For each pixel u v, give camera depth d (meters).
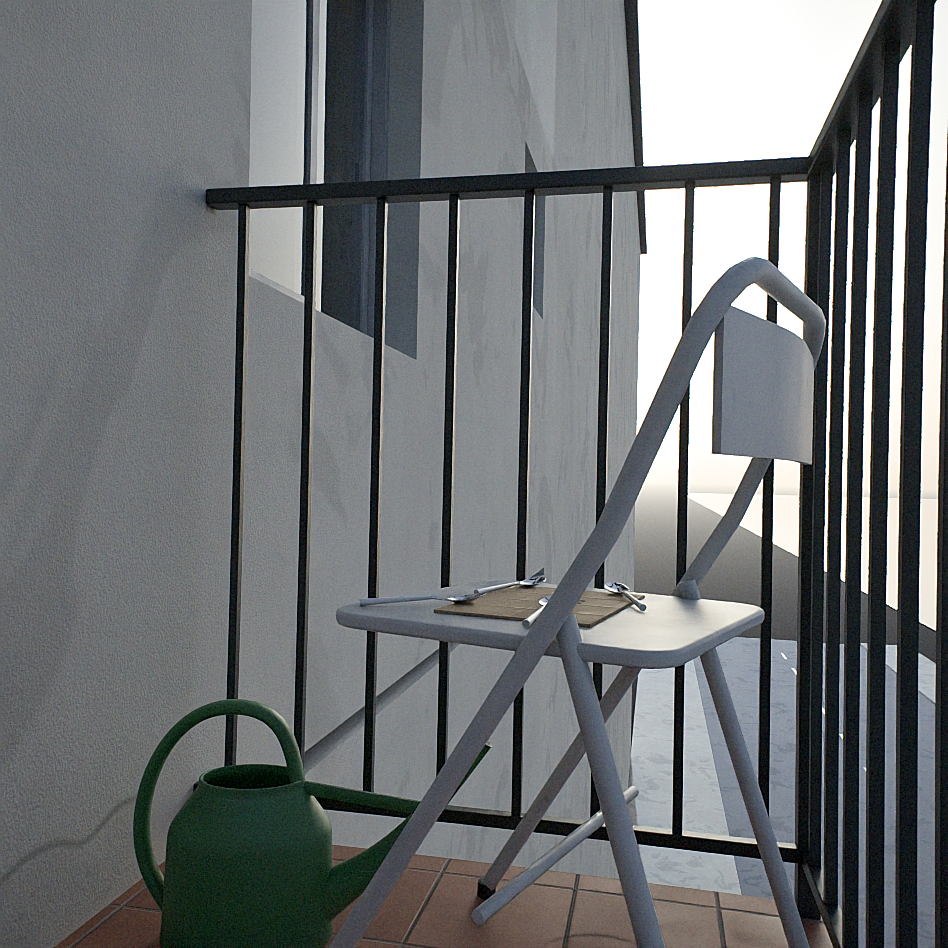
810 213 1.202
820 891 1.080
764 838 0.987
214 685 1.453
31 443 1.020
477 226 3.438
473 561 3.494
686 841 1.231
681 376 0.676
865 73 0.910
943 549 0.638
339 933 0.837
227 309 1.469
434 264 2.799
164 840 1.318
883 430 0.843
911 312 0.742
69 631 1.093
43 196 1.034
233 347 1.492
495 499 3.944
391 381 2.373
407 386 2.525
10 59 0.982
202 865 1.043
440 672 1.313
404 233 2.626
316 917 1.071
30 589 1.024
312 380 1.370
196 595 1.389
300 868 1.057
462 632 0.803
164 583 1.298
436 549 2.899
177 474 1.326
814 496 1.154
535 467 5.222
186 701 1.367
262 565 1.618
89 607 1.129
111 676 1.178
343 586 2.040
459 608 0.900
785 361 0.788
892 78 0.846
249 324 1.548
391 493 2.394
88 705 1.133
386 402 2.333
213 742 1.454
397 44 2.638
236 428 1.389
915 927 0.736
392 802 1.099
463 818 1.299
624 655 0.721
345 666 2.065
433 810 0.785
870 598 0.846
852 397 0.948
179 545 1.336
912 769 0.738
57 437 1.063
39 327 1.030
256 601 1.597
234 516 1.388
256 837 1.044
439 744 1.312
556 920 1.166
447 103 2.925
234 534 1.388
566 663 0.745
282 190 1.363
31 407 1.019
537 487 5.328
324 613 1.926
